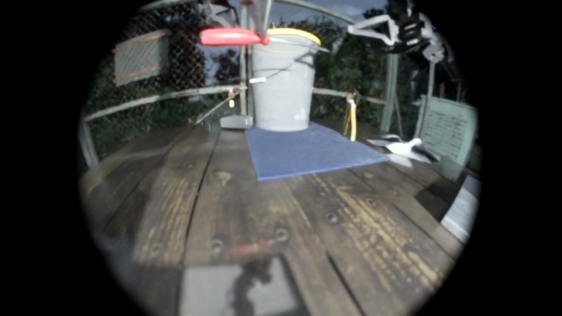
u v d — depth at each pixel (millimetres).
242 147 412
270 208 196
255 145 417
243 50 794
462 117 766
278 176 268
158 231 135
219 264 115
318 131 597
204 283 94
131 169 264
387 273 97
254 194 223
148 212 159
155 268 92
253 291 95
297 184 251
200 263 112
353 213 183
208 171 281
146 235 124
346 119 545
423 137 1320
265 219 177
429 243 111
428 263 88
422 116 1290
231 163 318
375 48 180
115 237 102
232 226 163
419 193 209
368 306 73
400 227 147
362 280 97
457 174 264
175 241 129
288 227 166
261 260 125
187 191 217
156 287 75
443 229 121
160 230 137
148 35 541
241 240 146
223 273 107
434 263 85
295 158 340
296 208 197
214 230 154
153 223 144
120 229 116
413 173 283
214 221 167
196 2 128
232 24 177
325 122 840
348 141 486
